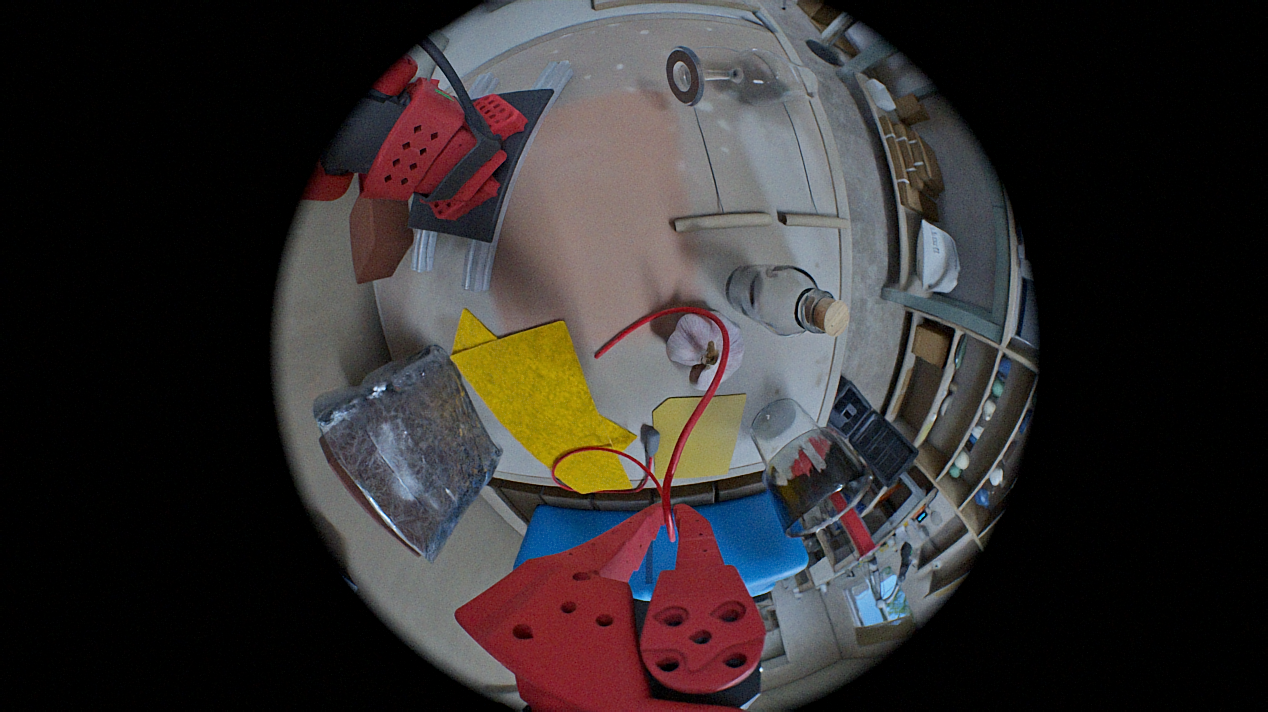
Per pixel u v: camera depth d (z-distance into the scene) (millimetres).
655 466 229
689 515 75
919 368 966
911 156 327
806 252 150
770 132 112
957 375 560
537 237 147
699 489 295
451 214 100
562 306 168
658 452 220
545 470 240
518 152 100
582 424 203
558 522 268
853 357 1057
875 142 524
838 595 1061
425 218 107
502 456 236
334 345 79
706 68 87
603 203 140
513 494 305
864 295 916
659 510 87
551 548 222
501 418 199
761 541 206
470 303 164
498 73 69
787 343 179
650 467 221
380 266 110
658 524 83
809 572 1403
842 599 913
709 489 292
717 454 223
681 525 68
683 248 153
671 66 69
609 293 165
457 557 186
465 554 208
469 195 82
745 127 113
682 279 161
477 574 203
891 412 1112
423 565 107
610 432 209
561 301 166
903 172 431
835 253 148
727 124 113
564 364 183
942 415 674
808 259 152
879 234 774
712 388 98
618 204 141
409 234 124
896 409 1101
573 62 80
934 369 800
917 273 643
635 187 136
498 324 172
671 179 134
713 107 107
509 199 133
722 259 156
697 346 142
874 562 510
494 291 162
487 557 255
